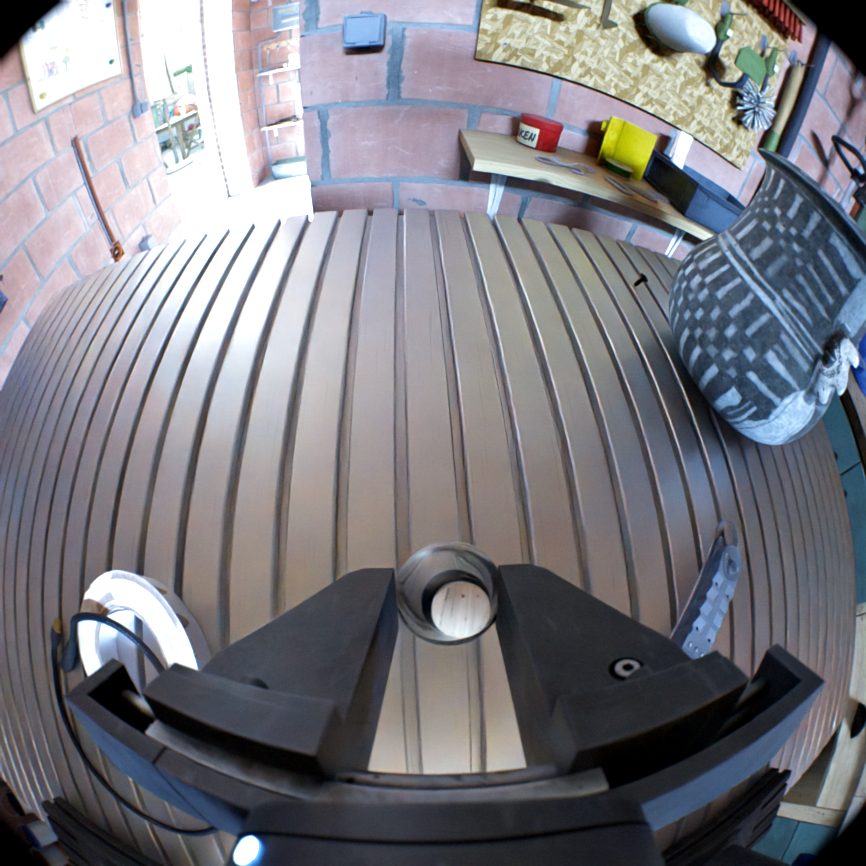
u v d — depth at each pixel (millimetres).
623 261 410
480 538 232
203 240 391
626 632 65
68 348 290
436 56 348
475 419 272
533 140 454
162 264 360
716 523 243
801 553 226
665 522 244
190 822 92
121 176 700
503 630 98
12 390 257
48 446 229
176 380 274
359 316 315
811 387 155
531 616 79
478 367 295
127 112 493
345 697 52
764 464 278
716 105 258
